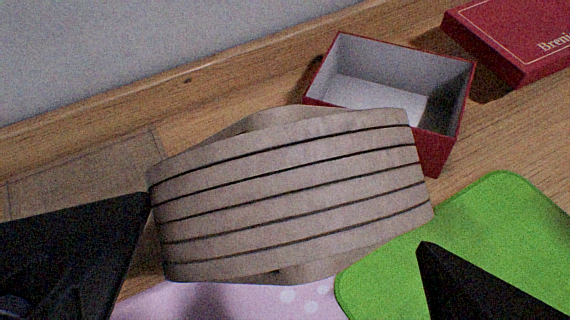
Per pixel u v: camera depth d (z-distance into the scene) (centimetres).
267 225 7.9
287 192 8.1
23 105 43.6
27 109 44.1
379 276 38.5
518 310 9.3
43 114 45.0
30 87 42.5
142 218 10.9
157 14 43.0
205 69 49.0
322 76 48.1
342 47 51.1
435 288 11.3
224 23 47.5
